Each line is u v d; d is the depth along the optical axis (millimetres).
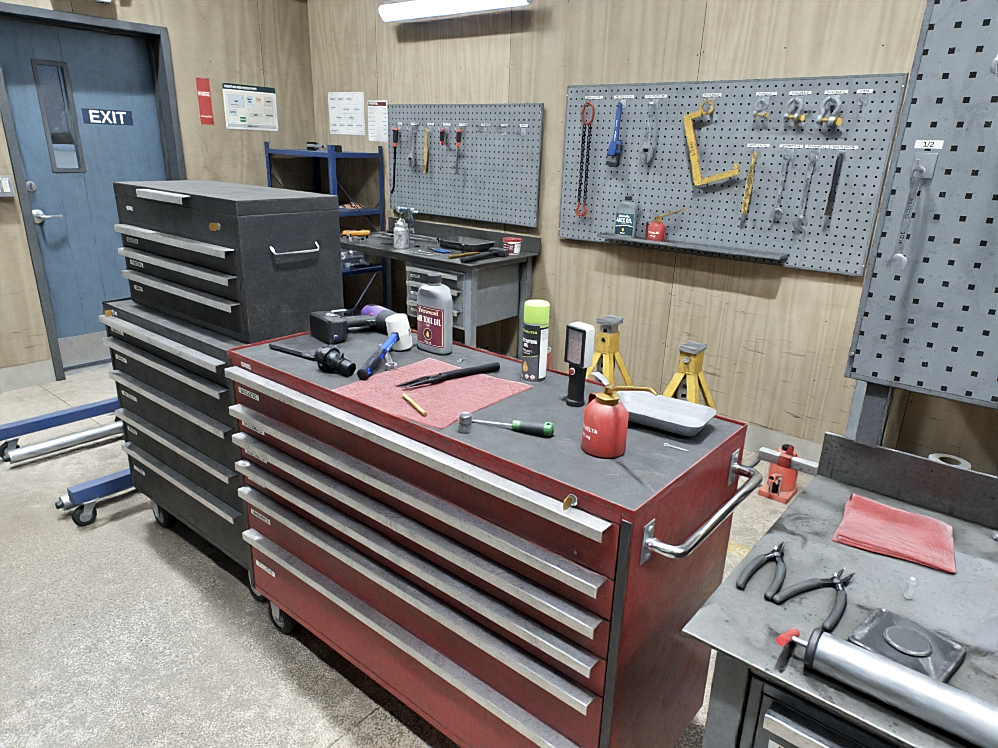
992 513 1293
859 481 1432
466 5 4029
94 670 2088
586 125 3772
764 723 964
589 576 1239
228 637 2231
